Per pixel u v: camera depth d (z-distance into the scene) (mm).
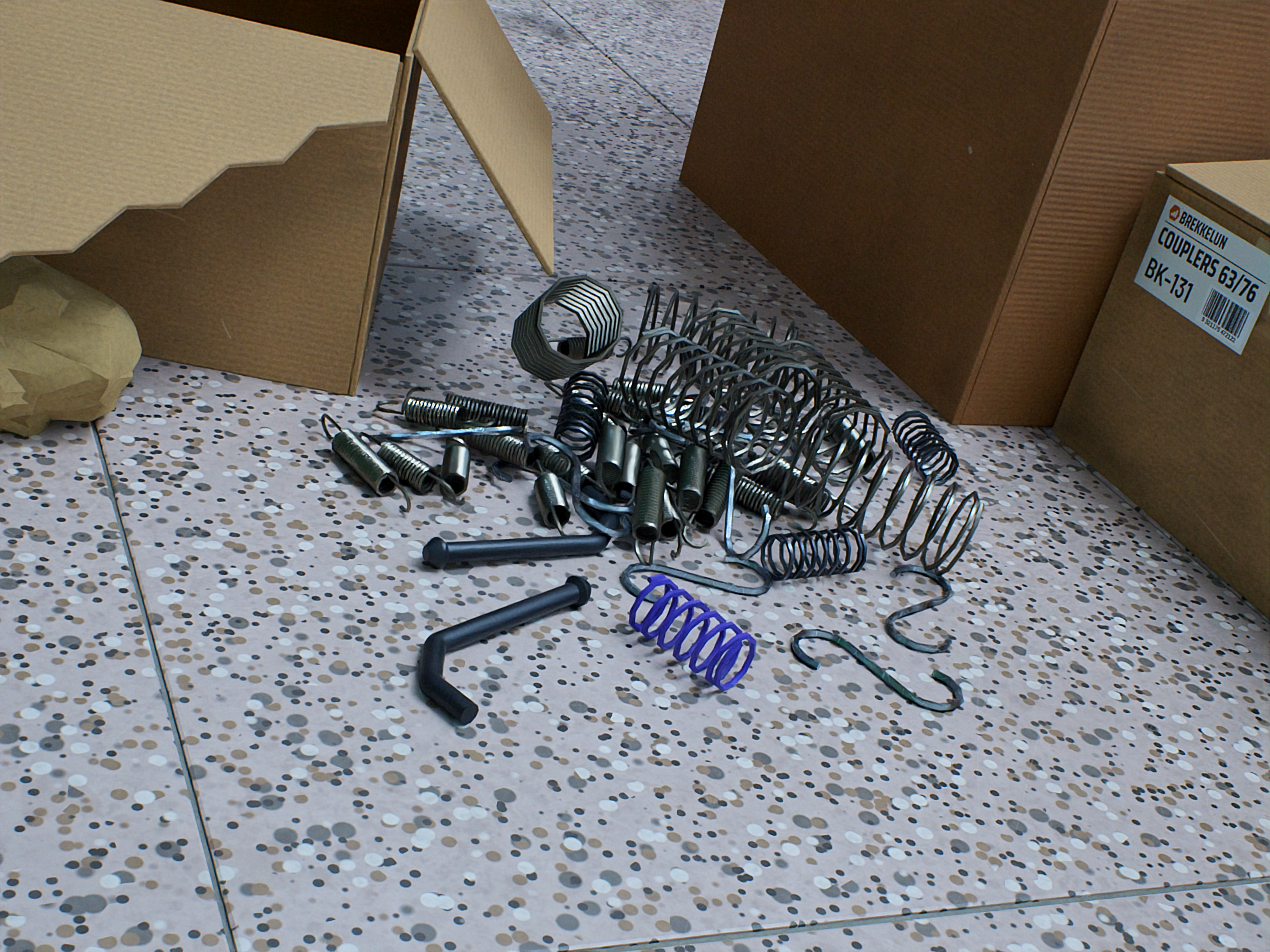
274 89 794
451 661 718
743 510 901
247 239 868
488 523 827
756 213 1280
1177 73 989
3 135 746
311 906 574
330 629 718
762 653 780
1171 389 999
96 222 732
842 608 834
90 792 598
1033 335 1055
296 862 591
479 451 892
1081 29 963
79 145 752
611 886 617
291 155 780
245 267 876
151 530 754
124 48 788
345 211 862
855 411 928
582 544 814
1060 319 1056
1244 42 995
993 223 1031
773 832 666
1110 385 1046
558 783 662
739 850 652
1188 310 986
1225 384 961
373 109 801
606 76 1630
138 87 777
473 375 972
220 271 877
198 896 566
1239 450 951
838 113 1181
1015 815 714
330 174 853
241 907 566
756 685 756
